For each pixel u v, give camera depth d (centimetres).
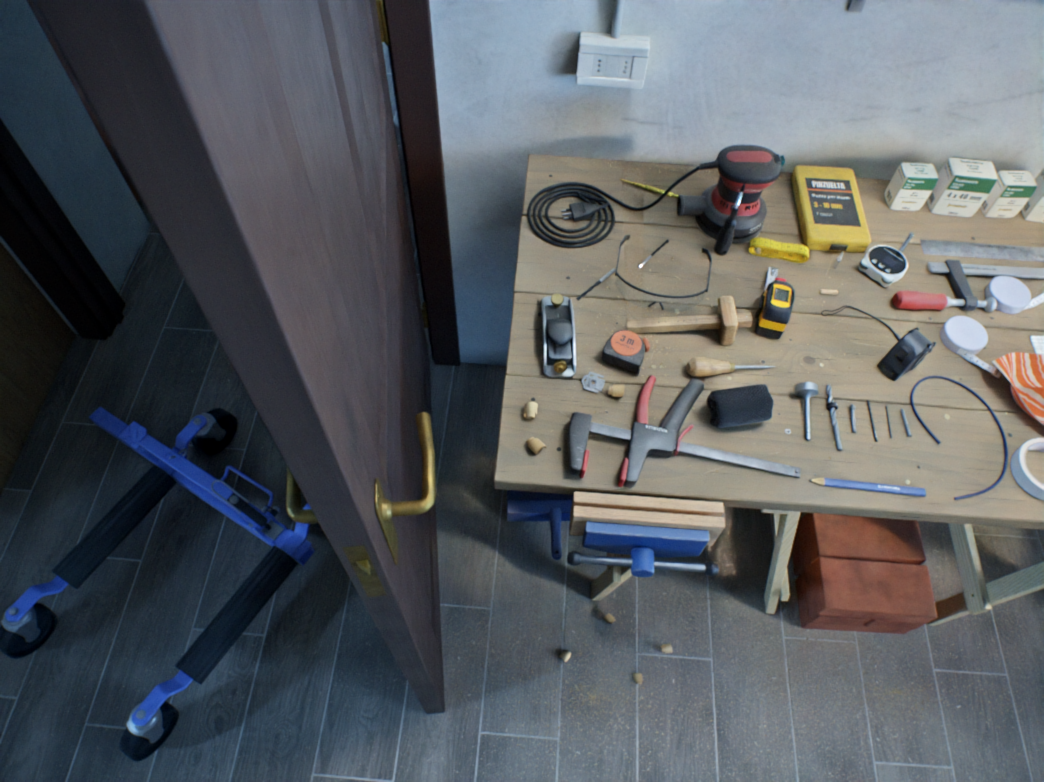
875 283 130.3
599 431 111.4
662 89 135.4
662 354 121.3
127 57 29.0
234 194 36.4
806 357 121.6
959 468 111.5
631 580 183.2
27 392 198.7
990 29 120.8
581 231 135.1
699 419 115.1
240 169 37.7
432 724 165.1
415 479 135.8
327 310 59.2
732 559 186.6
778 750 163.7
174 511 190.0
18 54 175.2
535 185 141.1
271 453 199.3
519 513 186.2
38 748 160.4
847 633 177.4
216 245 38.1
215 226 37.0
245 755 160.9
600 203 138.2
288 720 164.8
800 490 109.1
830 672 172.6
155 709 151.9
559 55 131.1
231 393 208.8
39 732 162.1
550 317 123.7
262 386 49.4
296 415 52.9
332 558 184.5
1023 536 191.4
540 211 136.7
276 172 45.4
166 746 161.4
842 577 167.7
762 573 184.8
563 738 164.2
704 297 127.7
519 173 154.8
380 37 127.2
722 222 131.6
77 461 196.7
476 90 138.5
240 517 180.4
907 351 115.4
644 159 149.3
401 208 148.3
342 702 167.0
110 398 207.1
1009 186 133.0
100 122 31.4
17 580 179.6
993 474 111.1
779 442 113.2
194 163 33.7
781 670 172.7
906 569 168.9
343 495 64.9
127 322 220.9
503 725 165.3
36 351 201.1
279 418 53.0
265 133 43.3
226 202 35.8
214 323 43.4
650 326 121.5
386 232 113.6
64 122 194.3
